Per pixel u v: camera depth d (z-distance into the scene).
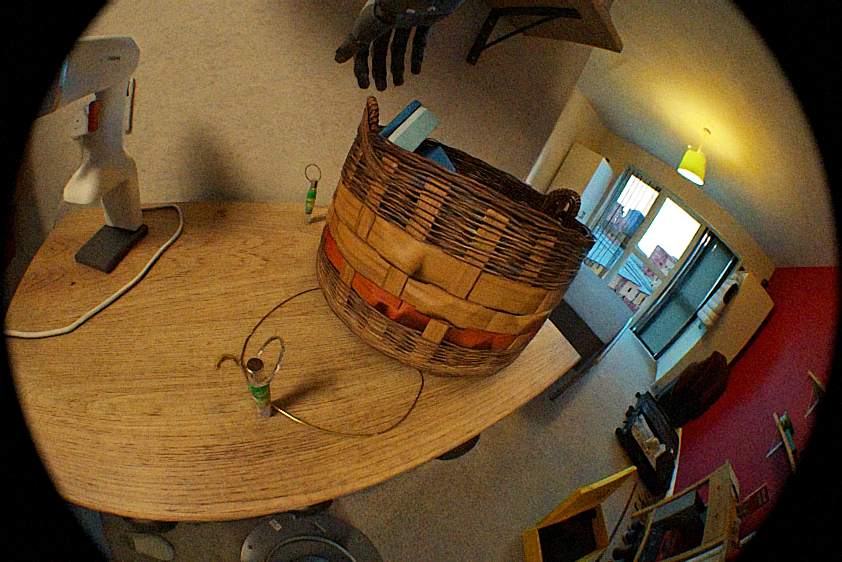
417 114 0.218
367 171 0.200
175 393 0.129
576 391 1.601
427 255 0.189
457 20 0.310
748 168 0.715
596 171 2.717
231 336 0.195
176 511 0.065
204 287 0.216
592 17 0.181
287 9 0.195
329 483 0.141
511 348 0.255
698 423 1.207
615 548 0.590
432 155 0.246
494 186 0.434
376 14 0.123
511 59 0.407
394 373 0.244
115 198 0.152
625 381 1.962
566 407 1.438
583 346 1.308
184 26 0.121
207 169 0.307
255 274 0.264
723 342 1.348
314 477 0.140
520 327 0.230
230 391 0.159
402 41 0.195
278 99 0.300
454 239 0.180
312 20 0.228
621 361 2.242
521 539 0.684
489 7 0.299
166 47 0.126
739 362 1.113
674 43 0.499
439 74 0.387
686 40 0.393
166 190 0.278
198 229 0.270
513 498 0.858
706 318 1.525
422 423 0.211
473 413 0.238
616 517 0.783
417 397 0.230
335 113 0.365
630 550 0.517
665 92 1.041
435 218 0.178
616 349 2.410
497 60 0.401
